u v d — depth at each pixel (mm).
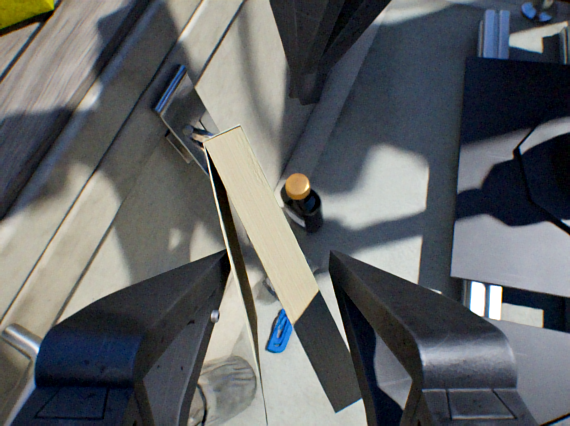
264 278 566
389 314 84
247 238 572
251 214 123
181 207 351
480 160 533
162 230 334
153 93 232
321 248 569
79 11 205
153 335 75
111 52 198
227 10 274
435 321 78
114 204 236
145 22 207
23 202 178
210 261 123
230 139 122
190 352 108
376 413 96
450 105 620
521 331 454
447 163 587
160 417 95
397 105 633
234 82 359
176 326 88
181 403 96
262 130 470
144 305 84
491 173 525
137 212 290
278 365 521
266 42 391
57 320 250
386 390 100
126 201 273
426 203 570
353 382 126
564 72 562
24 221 179
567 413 420
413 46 669
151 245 326
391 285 101
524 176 513
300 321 124
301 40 121
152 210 308
